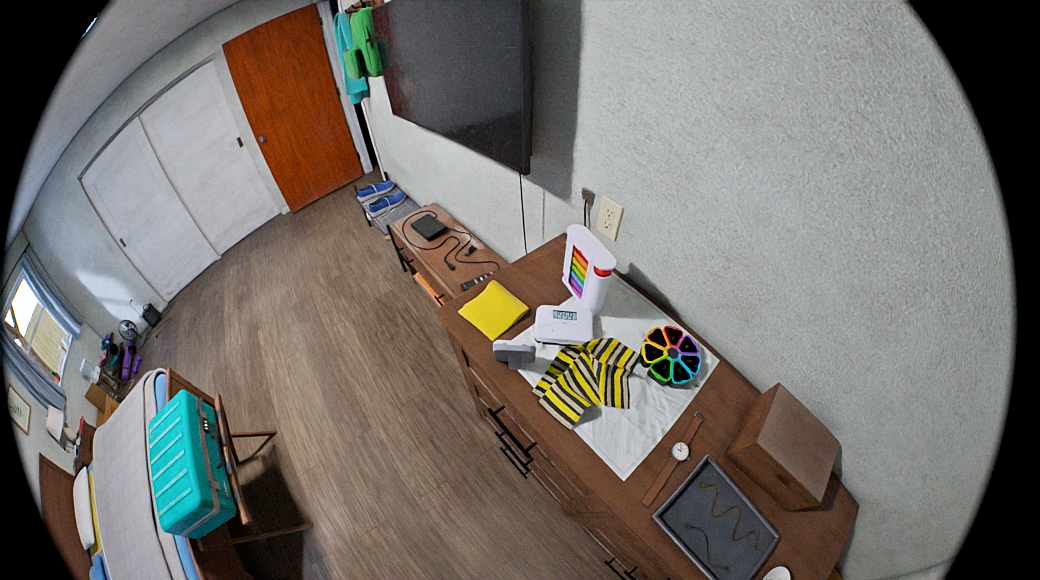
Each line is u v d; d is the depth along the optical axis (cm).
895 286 22.7
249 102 167.1
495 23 49.8
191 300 211.7
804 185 32.7
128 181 112.7
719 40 29.1
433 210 166.7
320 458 134.5
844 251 30.8
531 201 101.3
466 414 149.7
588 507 71.1
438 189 159.3
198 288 221.2
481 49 58.7
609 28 42.6
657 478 52.6
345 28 113.0
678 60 37.7
